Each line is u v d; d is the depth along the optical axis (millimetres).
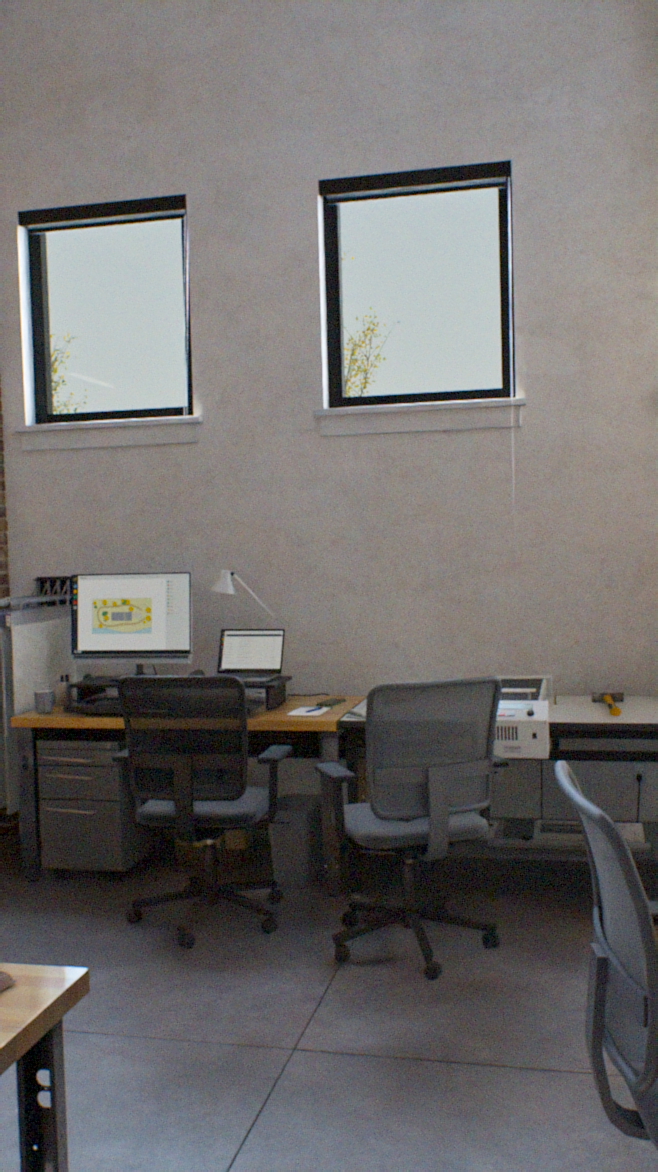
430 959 3677
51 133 5454
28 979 1887
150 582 5007
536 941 3987
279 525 5298
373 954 3907
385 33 5057
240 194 5253
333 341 5291
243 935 4131
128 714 4051
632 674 4962
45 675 5168
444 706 3668
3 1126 2819
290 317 5230
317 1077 3028
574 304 4932
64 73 5421
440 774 3675
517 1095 2901
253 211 5243
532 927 4129
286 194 5202
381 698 3600
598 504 4956
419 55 5027
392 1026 3330
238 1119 2821
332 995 3567
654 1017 1735
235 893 4251
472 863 4950
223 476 5348
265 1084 2998
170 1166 2617
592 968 1971
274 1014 3437
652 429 4886
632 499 4921
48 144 5460
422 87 5032
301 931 4156
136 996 3603
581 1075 2998
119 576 5043
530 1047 3169
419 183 5059
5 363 5577
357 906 4165
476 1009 3432
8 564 5634
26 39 5457
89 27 5379
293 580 5297
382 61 5067
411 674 5191
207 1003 3533
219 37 5234
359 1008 3463
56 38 5421
